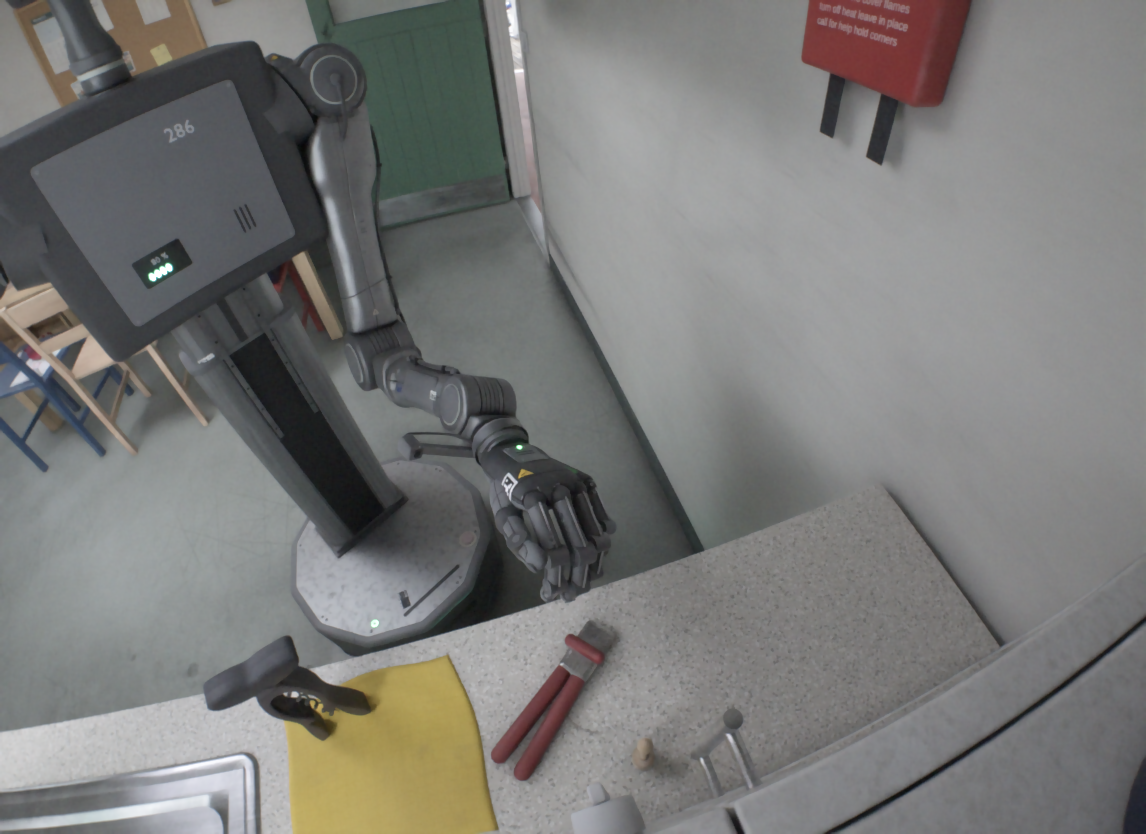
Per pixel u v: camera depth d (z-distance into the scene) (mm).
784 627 506
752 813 196
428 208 3111
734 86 692
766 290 792
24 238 416
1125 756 181
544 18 1486
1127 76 243
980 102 356
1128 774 175
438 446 551
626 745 443
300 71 581
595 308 1962
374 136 718
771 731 439
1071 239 322
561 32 1370
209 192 558
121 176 470
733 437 1071
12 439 1771
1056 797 177
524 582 1517
